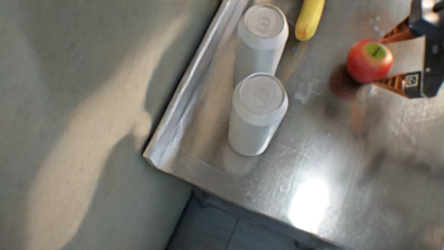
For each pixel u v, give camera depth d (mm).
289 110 557
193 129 546
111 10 268
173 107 495
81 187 339
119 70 325
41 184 262
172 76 496
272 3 634
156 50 397
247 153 507
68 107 262
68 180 306
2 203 219
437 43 428
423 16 386
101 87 303
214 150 534
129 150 439
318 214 497
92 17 246
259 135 420
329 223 492
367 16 625
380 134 541
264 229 1248
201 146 536
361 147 533
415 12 400
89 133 314
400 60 590
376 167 521
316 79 577
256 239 1235
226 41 604
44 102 229
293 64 587
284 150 533
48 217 291
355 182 513
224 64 587
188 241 1234
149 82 416
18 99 201
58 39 218
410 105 559
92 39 258
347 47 599
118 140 390
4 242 235
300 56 593
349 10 629
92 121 311
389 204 500
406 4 637
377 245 479
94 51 268
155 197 694
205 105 561
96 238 437
